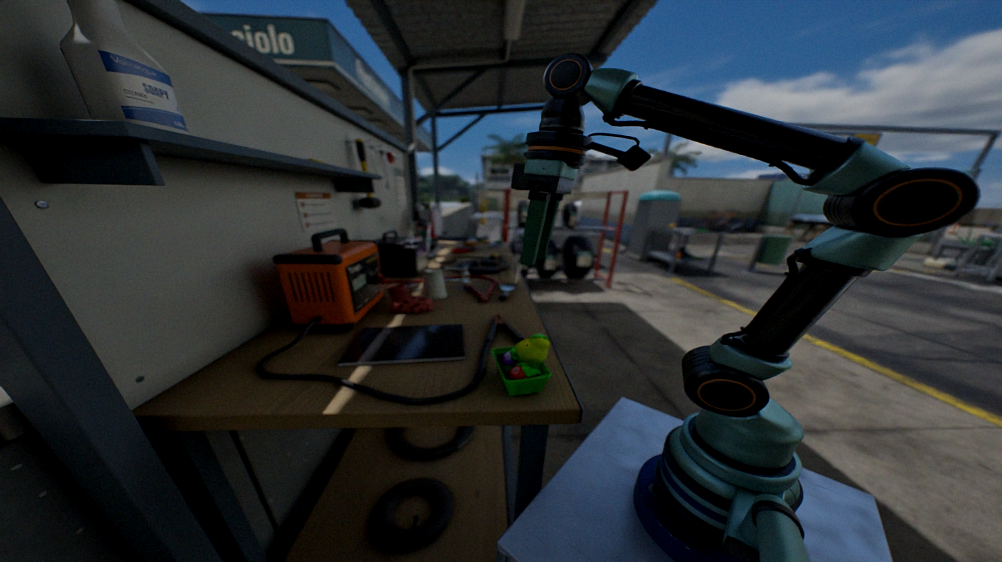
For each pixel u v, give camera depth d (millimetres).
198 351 561
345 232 818
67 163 354
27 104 349
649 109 287
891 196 231
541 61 1850
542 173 322
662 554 395
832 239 267
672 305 3172
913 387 1823
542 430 521
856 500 472
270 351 636
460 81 2214
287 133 804
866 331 2623
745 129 264
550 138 311
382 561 753
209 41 560
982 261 4888
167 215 503
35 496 380
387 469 1006
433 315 845
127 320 449
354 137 1209
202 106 563
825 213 289
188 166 538
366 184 1062
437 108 1930
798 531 231
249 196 677
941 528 1029
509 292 1036
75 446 374
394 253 1192
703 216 10760
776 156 269
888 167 233
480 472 1002
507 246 2068
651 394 1709
